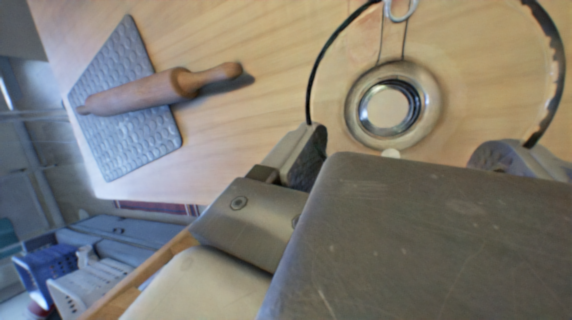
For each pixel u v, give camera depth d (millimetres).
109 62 291
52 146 2448
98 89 321
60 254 1480
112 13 267
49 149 2515
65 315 1203
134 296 334
